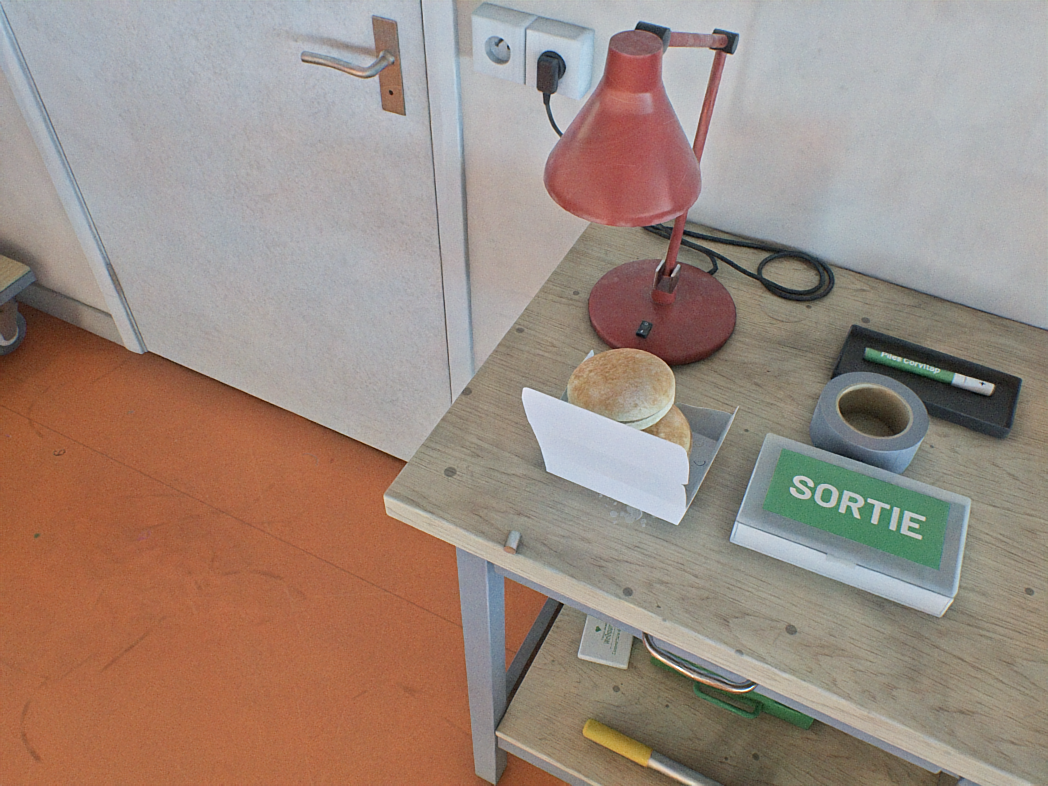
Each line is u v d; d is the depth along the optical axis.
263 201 1.736
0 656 1.820
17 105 1.897
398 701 1.767
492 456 1.022
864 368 1.114
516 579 1.094
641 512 0.974
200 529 2.021
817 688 0.848
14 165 2.061
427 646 1.843
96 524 2.027
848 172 1.150
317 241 1.742
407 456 2.124
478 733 1.520
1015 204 1.081
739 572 0.928
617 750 1.444
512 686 1.548
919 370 1.096
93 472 2.121
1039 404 1.083
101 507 2.057
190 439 2.189
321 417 2.188
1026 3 0.939
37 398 2.270
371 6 1.320
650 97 0.736
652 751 1.438
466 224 1.519
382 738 1.719
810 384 1.100
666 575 0.924
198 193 1.815
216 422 2.225
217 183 1.765
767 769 1.446
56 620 1.873
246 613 1.887
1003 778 0.803
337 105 1.481
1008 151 1.044
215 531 2.018
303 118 1.537
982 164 1.067
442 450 1.027
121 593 1.915
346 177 1.585
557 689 1.529
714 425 1.030
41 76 1.796
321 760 1.691
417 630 1.866
